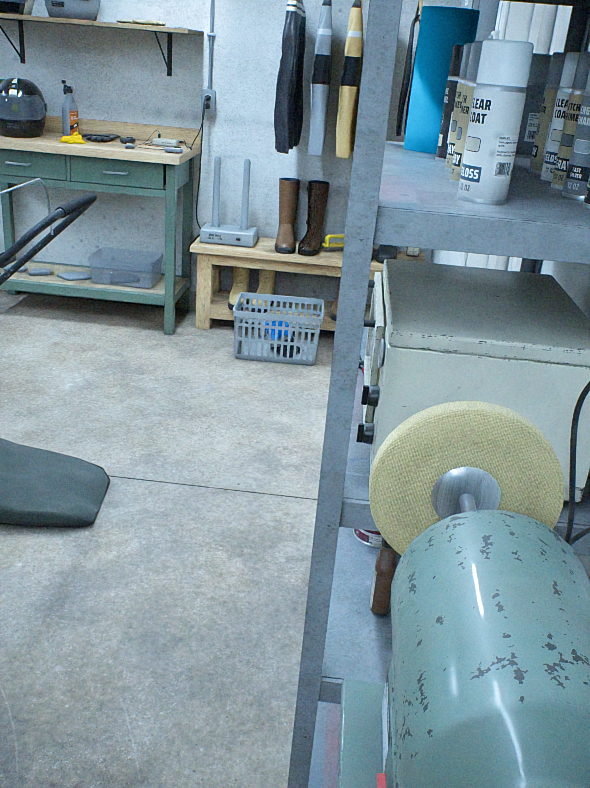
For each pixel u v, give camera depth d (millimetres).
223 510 2543
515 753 444
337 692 1269
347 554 1586
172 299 3940
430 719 474
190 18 3828
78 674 1845
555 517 805
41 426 2982
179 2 3804
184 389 3403
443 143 1440
